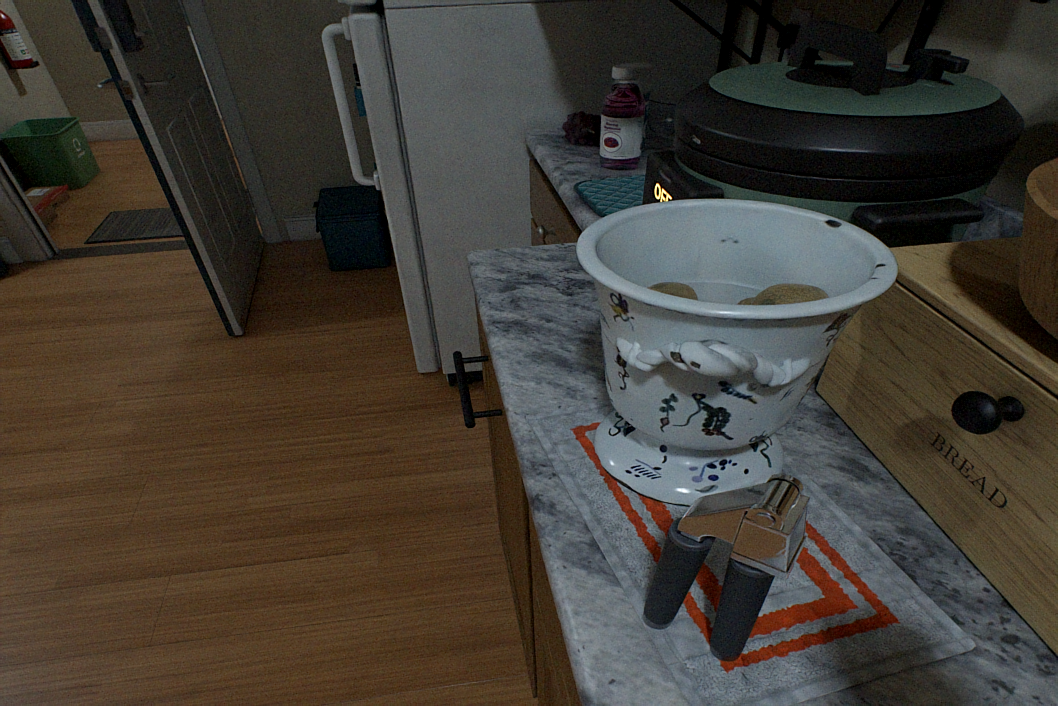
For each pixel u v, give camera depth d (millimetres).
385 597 1467
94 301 2606
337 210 2634
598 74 1460
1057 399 414
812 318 402
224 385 2129
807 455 608
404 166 1550
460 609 1438
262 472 1798
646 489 560
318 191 2893
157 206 3424
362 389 2095
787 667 439
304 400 2055
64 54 4049
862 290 403
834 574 498
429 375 2150
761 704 420
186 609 1452
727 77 701
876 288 406
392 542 1592
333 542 1596
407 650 1362
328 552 1572
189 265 2850
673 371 454
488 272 920
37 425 1984
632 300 424
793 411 511
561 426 644
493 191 1619
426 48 1372
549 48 1407
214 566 1545
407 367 2189
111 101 4270
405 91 1426
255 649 1371
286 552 1574
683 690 428
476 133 1512
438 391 2078
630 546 523
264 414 2003
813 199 618
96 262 2895
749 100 627
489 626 1403
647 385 480
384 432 1923
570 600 488
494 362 755
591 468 595
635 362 448
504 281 898
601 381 708
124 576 1528
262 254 2924
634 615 477
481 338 999
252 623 1421
